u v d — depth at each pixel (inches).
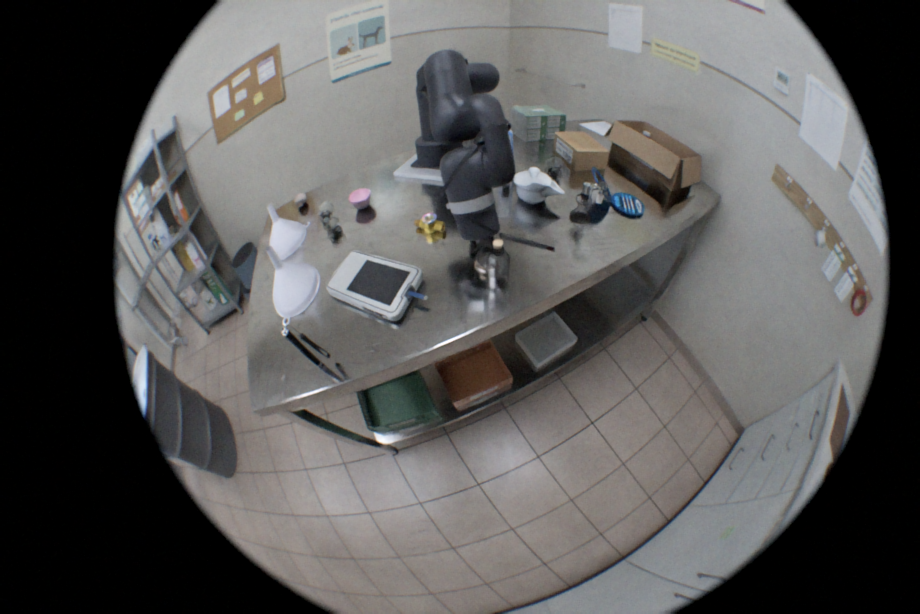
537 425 43.81
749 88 17.34
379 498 30.73
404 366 16.67
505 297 19.71
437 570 19.68
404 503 31.00
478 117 15.61
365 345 16.75
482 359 43.21
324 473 31.48
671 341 53.80
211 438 17.25
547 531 27.84
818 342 14.93
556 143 34.34
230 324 50.84
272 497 20.61
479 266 20.90
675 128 35.49
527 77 63.78
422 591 13.99
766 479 9.84
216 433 20.38
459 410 37.34
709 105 26.52
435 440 41.25
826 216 12.07
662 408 43.35
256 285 19.52
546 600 11.81
